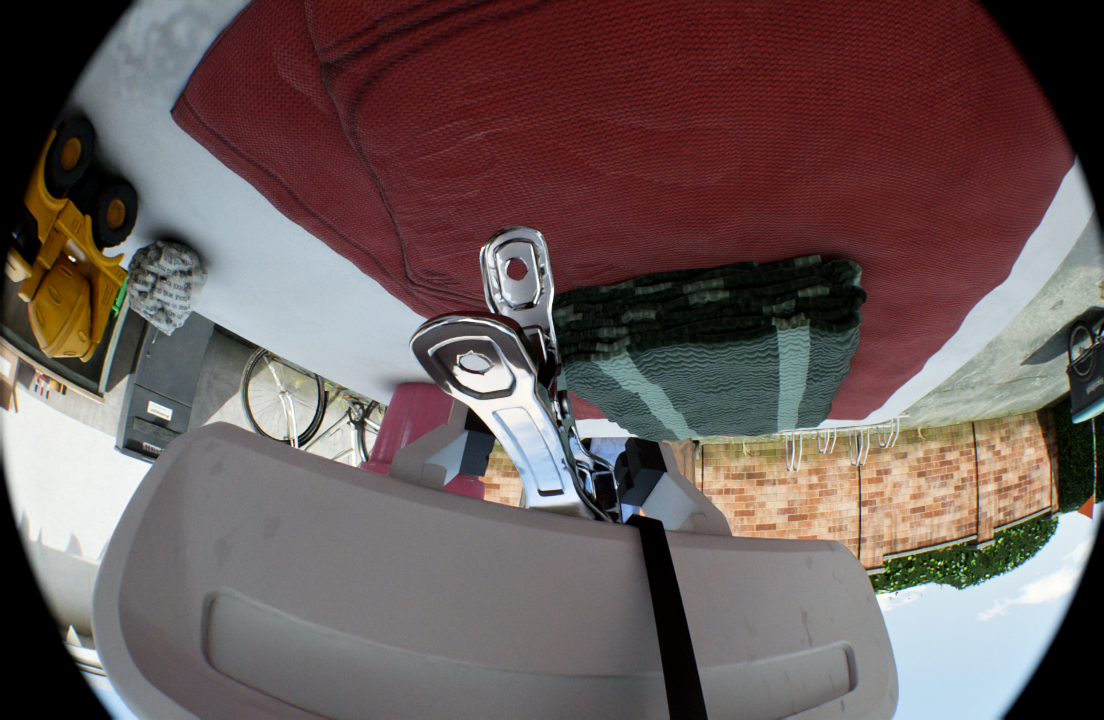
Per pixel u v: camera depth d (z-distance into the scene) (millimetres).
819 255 158
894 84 67
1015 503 2546
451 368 82
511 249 127
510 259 127
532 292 127
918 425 3410
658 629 63
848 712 54
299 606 52
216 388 2259
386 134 119
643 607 74
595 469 154
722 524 113
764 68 85
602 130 118
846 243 141
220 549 51
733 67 88
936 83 56
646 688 61
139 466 1569
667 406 259
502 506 87
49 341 79
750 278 169
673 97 102
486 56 92
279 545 59
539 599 70
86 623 714
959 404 2636
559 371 120
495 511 85
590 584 76
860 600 87
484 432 117
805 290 155
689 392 234
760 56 82
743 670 67
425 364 79
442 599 64
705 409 272
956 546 3162
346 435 3502
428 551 71
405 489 81
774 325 158
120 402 1475
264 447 74
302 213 160
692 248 170
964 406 2684
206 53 70
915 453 3516
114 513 1293
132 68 55
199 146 114
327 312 277
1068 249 81
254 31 70
